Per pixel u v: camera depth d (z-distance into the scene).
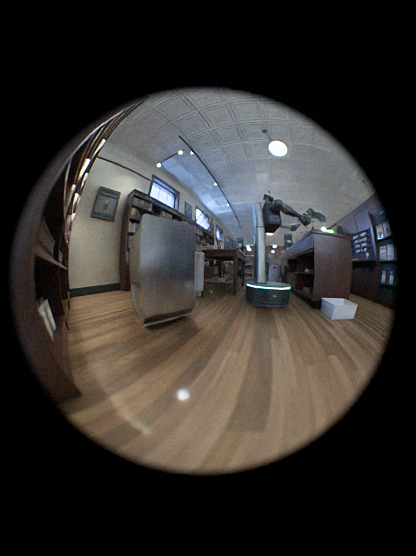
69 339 0.312
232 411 0.180
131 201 1.683
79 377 0.150
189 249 0.794
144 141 0.995
